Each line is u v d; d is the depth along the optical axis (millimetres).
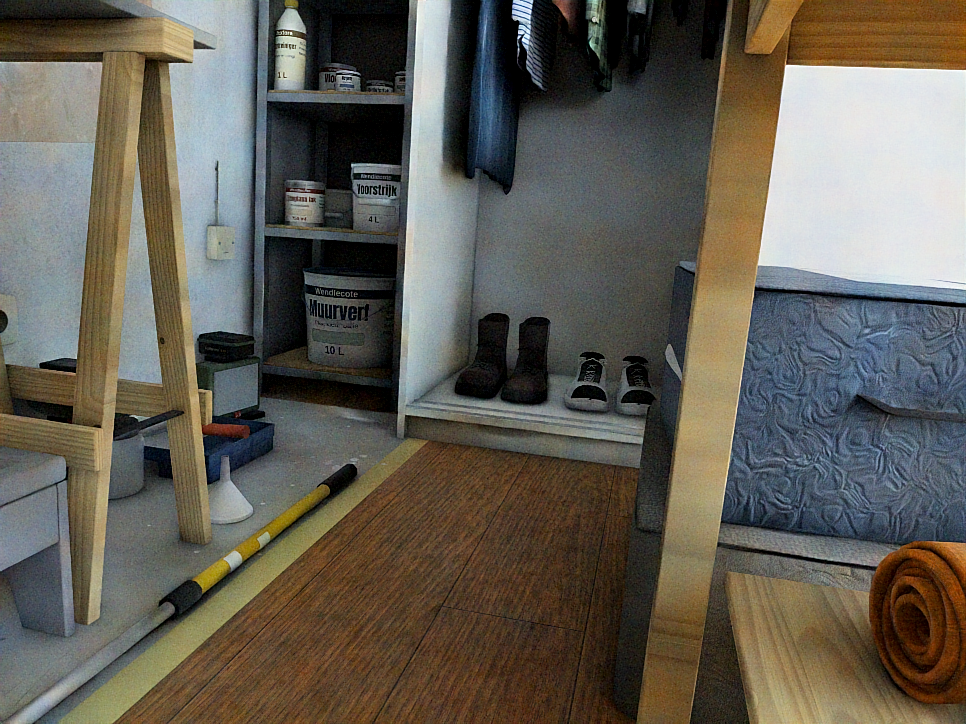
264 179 1978
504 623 962
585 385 1788
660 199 2098
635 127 2083
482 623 958
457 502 1370
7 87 1226
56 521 830
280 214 2175
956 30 534
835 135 1438
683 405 616
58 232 1368
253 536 1104
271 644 879
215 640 879
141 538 1131
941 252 1427
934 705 474
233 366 1747
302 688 801
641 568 758
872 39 548
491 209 2213
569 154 2136
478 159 1738
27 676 784
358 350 2069
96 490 883
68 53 896
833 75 1422
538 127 2144
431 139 1708
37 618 864
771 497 743
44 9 849
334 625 930
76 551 890
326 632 913
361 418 1894
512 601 1020
